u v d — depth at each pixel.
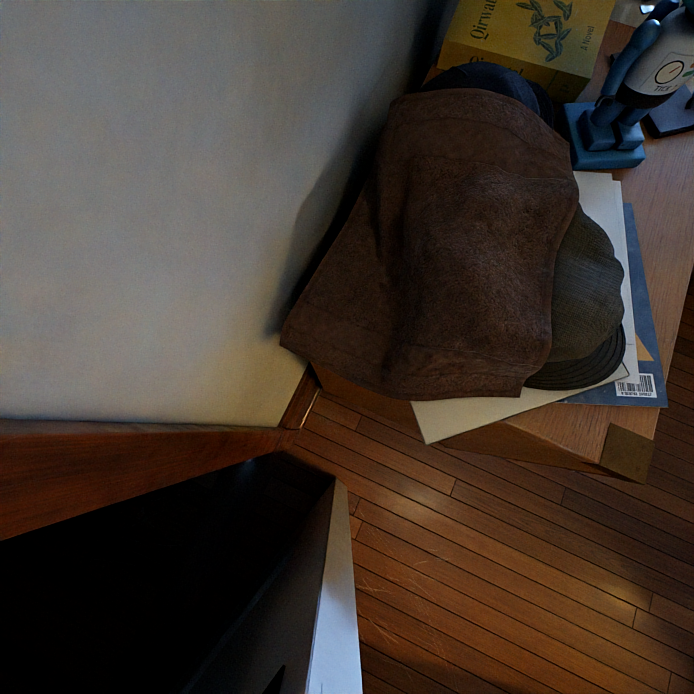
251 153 0.245
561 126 0.466
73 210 0.143
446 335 0.327
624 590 0.952
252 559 0.969
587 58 0.455
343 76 0.334
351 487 1.015
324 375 0.682
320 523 0.602
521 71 0.467
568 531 0.988
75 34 0.118
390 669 0.906
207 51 0.173
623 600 0.947
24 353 0.149
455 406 0.371
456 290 0.314
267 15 0.202
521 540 0.982
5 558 0.967
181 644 0.914
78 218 0.147
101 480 0.209
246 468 1.022
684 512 1.001
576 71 0.450
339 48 0.302
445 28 0.686
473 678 0.902
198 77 0.174
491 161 0.340
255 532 0.985
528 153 0.346
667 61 0.344
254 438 0.544
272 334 0.468
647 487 1.018
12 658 0.910
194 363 0.296
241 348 0.383
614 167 0.453
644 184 0.453
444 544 0.979
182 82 0.167
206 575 0.954
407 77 0.567
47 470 0.165
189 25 0.157
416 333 0.345
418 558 0.970
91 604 0.940
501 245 0.326
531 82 0.448
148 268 0.197
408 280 0.374
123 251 0.176
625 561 0.970
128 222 0.171
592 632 0.928
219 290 0.284
